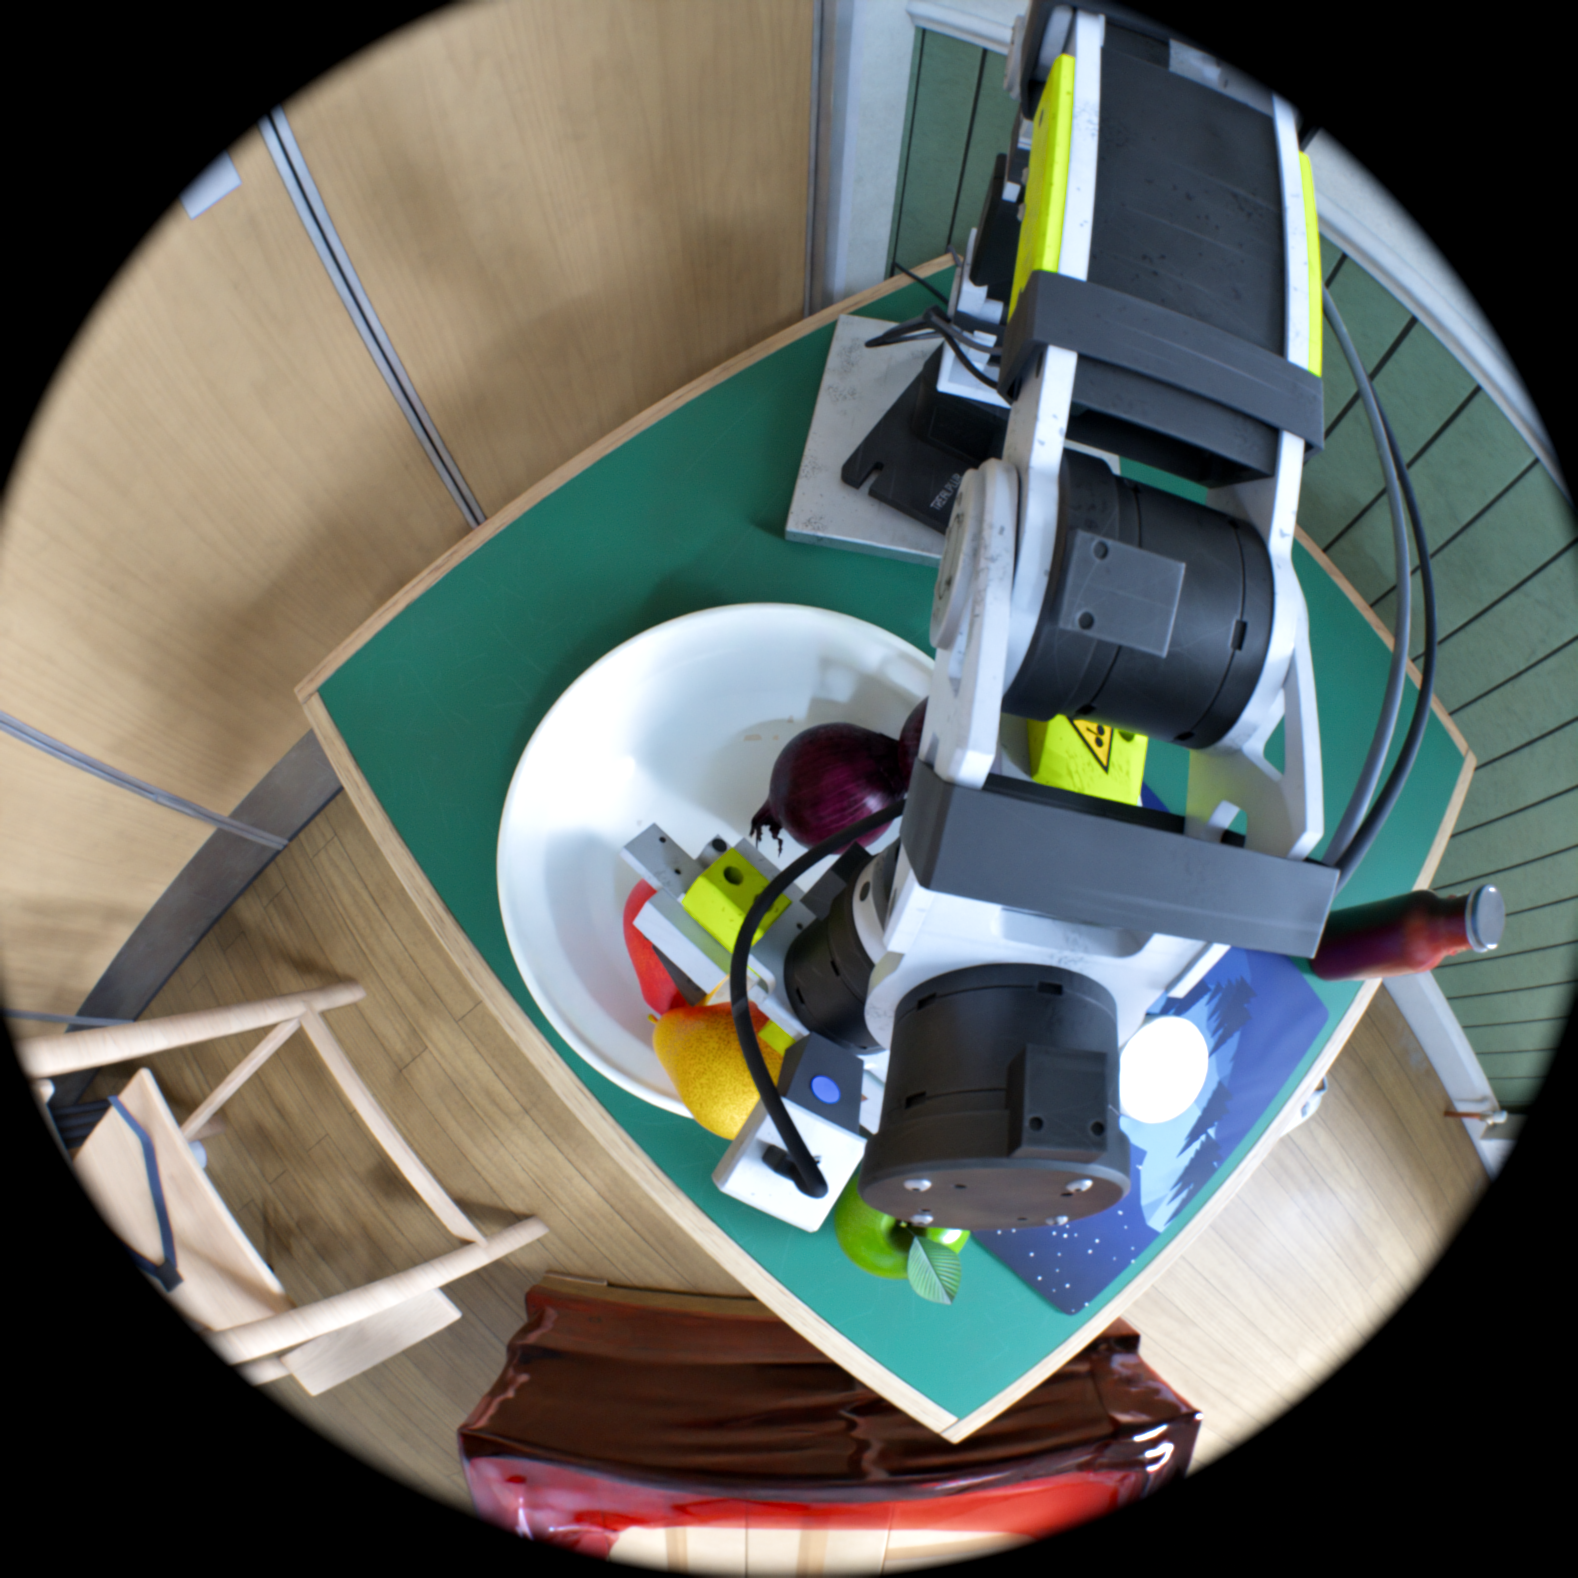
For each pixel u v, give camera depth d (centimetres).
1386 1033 104.8
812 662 45.2
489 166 51.5
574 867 42.9
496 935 44.4
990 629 12.5
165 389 43.5
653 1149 40.6
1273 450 12.7
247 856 105.0
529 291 70.1
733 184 74.6
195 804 86.2
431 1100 103.4
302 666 88.5
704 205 75.2
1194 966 14.5
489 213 56.9
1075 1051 13.0
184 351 42.3
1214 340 12.0
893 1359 36.0
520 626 50.6
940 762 13.4
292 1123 100.1
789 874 23.0
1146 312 12.1
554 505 53.7
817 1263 38.4
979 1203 13.9
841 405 54.6
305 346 53.9
